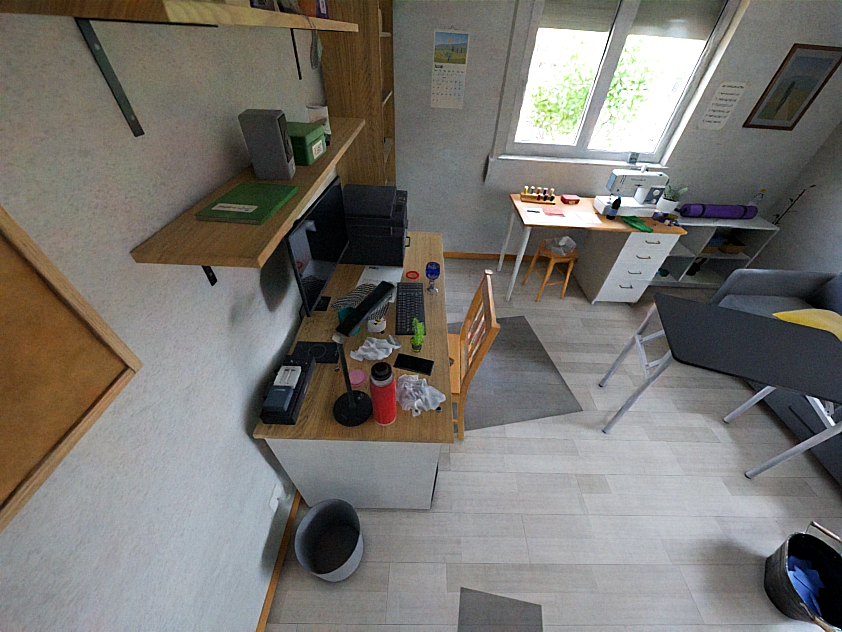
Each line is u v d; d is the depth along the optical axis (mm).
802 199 2607
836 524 1529
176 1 371
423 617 1214
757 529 1497
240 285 947
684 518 1519
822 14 1975
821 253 2468
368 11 1384
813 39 2058
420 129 2431
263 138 801
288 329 1313
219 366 860
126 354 556
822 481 1684
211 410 833
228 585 940
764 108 2313
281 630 1167
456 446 1732
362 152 1776
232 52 859
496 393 2004
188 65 703
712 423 1919
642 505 1554
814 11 1967
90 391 503
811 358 1341
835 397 1190
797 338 1433
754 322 1504
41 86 434
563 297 2798
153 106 617
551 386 2067
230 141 868
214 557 867
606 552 1401
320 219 1140
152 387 642
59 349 456
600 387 2081
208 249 597
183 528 744
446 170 2637
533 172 2646
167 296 672
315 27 832
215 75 794
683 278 2998
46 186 445
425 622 1204
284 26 653
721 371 1264
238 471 973
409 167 2622
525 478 1623
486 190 2750
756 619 1254
